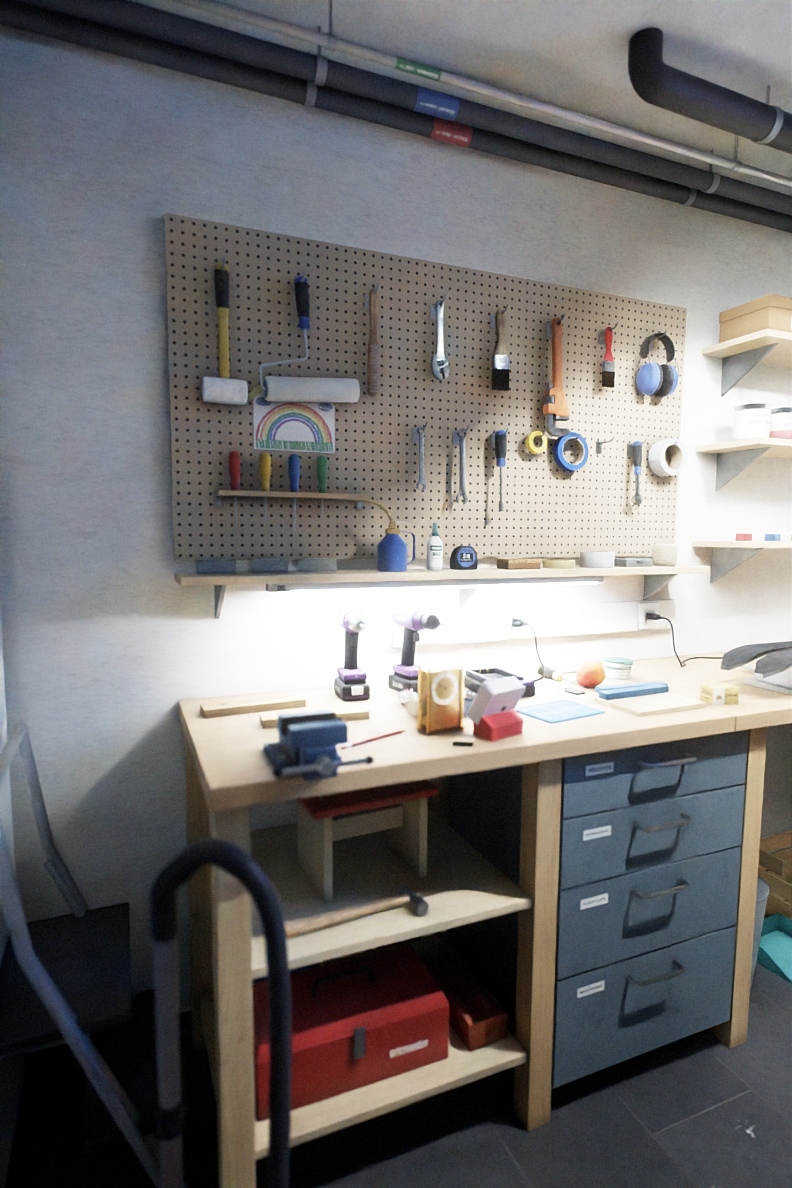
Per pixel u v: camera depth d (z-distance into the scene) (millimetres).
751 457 2136
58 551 1512
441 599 1908
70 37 1354
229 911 1138
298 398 1602
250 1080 1184
